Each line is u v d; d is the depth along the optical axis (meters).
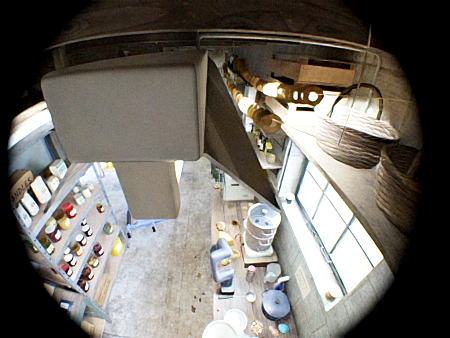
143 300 2.065
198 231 2.953
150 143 0.069
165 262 2.502
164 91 0.059
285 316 1.318
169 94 0.060
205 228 3.004
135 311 1.950
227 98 0.288
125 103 0.061
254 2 0.456
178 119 0.065
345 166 0.587
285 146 1.589
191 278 2.327
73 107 0.060
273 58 1.030
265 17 0.478
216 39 1.213
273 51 1.783
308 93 0.422
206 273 2.389
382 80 0.606
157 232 2.919
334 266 1.123
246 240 1.636
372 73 0.652
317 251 1.273
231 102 0.291
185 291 2.185
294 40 0.558
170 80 0.057
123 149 0.070
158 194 0.094
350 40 0.508
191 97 0.061
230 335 1.020
